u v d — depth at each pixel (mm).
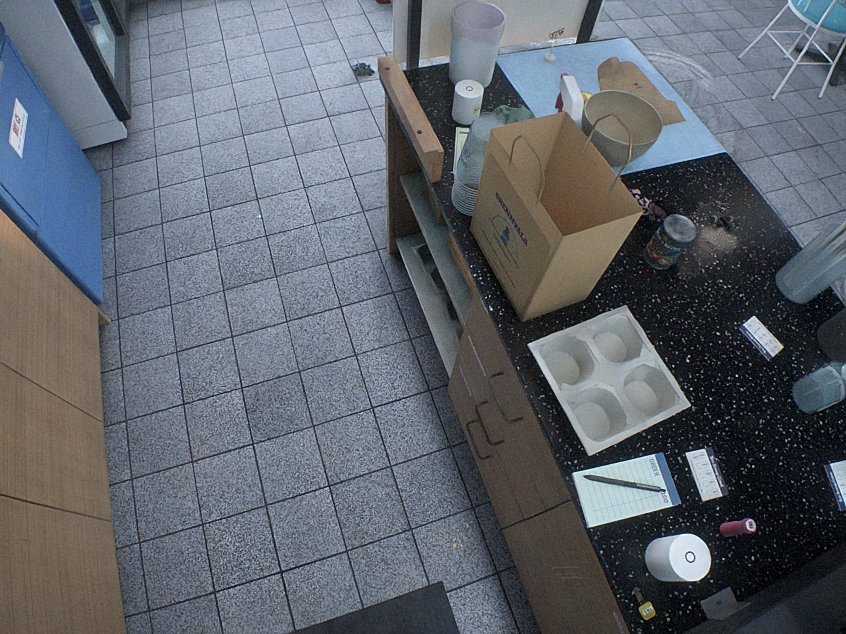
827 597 633
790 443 848
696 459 833
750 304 986
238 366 1725
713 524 782
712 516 788
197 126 2279
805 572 705
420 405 1678
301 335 1786
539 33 1420
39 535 1022
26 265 1288
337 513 1510
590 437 847
